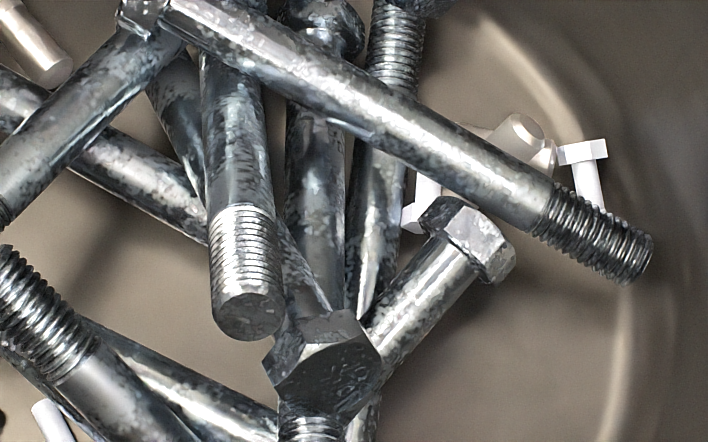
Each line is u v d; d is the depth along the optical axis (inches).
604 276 16.52
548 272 16.53
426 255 15.24
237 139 14.18
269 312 12.59
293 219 15.05
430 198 16.11
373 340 14.97
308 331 13.16
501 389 16.15
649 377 15.94
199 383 14.35
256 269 12.68
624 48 15.80
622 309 16.40
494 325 16.35
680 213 15.58
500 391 16.14
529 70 17.18
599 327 16.35
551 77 17.08
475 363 16.23
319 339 13.10
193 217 15.72
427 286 15.10
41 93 15.69
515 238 16.64
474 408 16.09
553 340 16.31
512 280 16.50
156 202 15.71
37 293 13.39
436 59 17.24
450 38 17.32
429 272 15.14
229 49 14.86
